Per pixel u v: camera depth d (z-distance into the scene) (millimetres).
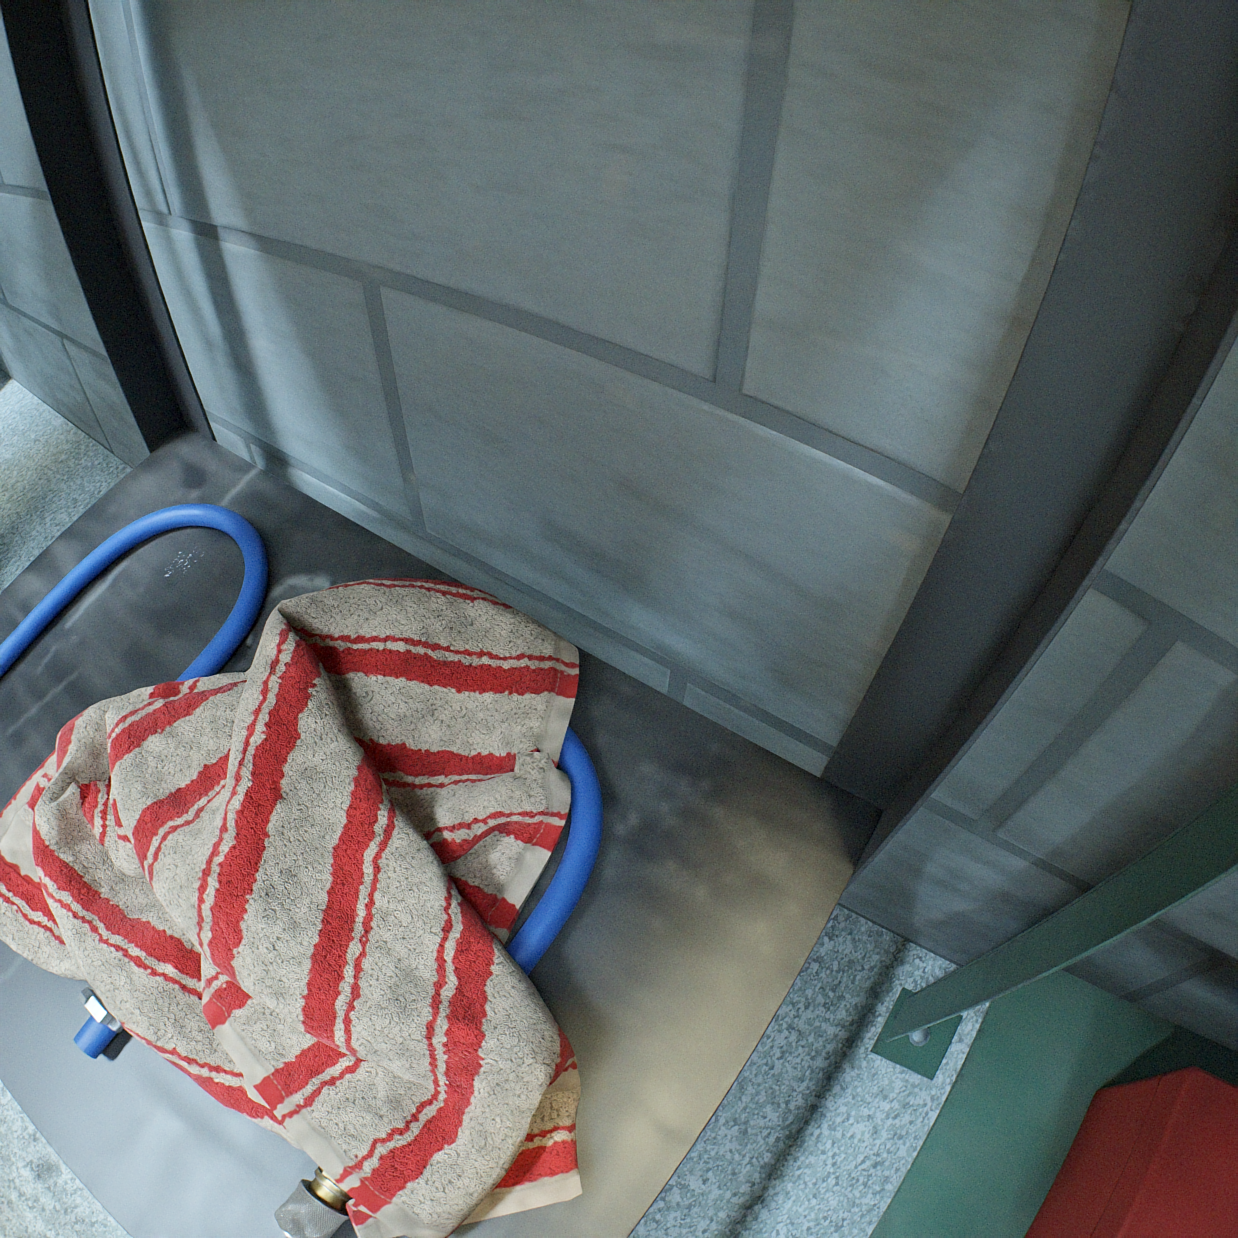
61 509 821
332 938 279
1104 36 135
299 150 328
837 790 372
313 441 529
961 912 483
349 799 312
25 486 848
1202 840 231
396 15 244
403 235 337
